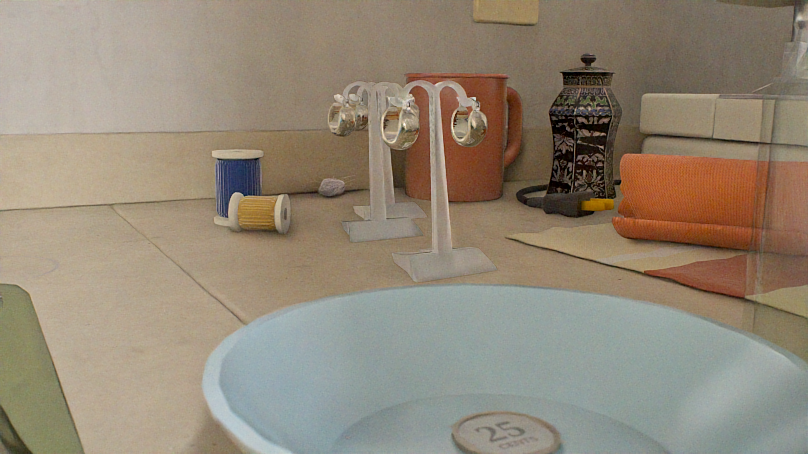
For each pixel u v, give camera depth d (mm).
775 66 889
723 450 151
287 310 185
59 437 148
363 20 629
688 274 343
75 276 337
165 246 403
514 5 693
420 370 195
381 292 204
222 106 584
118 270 349
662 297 315
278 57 600
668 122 592
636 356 187
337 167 619
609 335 194
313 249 399
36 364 192
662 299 312
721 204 383
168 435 185
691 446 160
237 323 273
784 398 147
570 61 741
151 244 408
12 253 381
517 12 696
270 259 375
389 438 170
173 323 272
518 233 451
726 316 289
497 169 583
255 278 337
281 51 600
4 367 189
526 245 417
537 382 195
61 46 524
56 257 374
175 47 561
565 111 583
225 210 464
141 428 188
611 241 416
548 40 724
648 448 166
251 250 395
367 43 634
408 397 190
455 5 669
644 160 408
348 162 624
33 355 198
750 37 860
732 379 164
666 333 186
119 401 204
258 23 588
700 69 830
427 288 208
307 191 610
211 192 573
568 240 416
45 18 517
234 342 161
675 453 163
